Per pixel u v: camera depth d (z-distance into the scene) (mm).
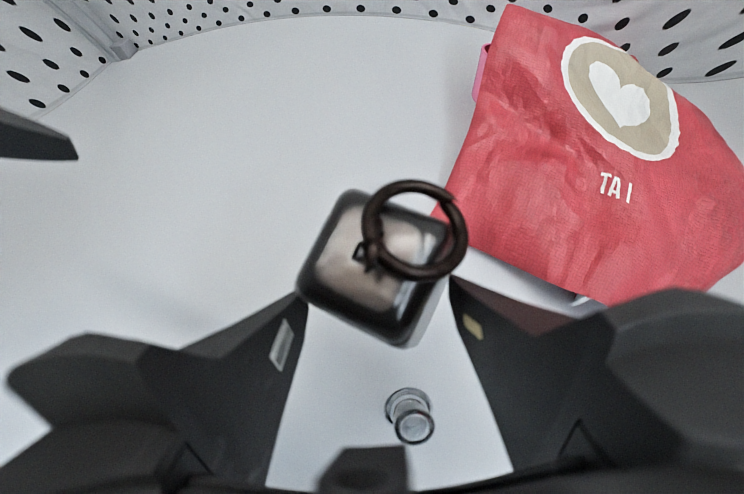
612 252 166
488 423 181
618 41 305
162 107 362
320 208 266
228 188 283
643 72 194
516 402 61
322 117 314
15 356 218
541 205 203
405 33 381
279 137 306
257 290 237
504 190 218
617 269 161
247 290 238
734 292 197
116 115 384
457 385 197
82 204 302
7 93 393
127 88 422
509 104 236
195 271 248
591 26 302
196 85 372
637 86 197
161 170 305
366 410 194
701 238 153
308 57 368
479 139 236
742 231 155
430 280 79
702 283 152
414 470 170
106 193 303
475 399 191
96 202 300
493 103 239
